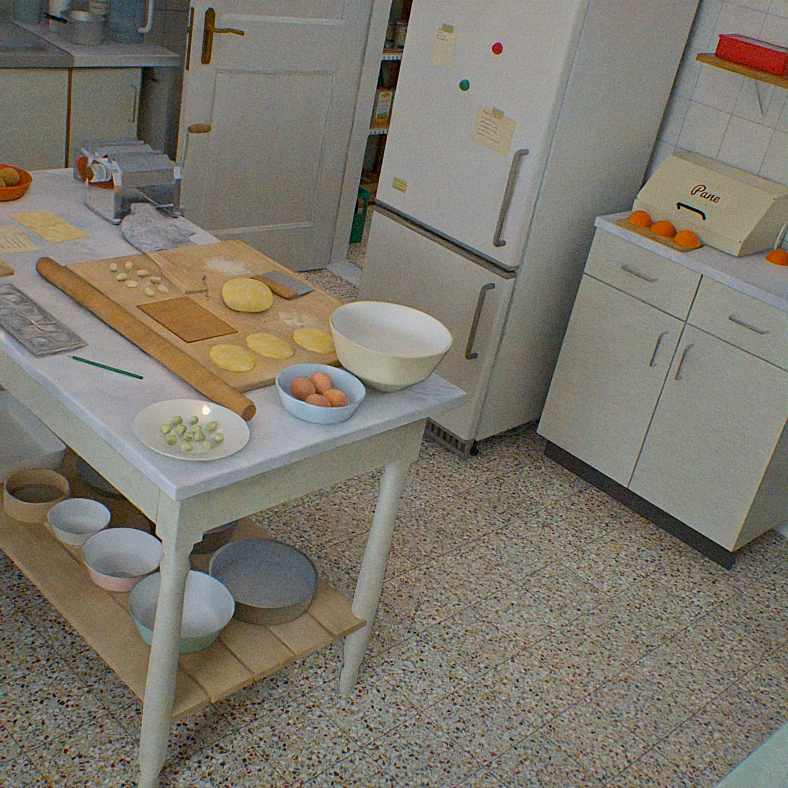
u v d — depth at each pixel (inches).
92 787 88.73
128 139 110.17
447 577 121.65
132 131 164.93
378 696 103.50
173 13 187.91
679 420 130.46
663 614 123.25
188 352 83.56
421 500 134.29
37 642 101.53
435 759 98.01
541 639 115.35
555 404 143.10
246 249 103.98
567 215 132.79
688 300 126.09
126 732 94.21
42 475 105.61
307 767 94.50
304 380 80.97
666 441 132.39
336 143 181.43
